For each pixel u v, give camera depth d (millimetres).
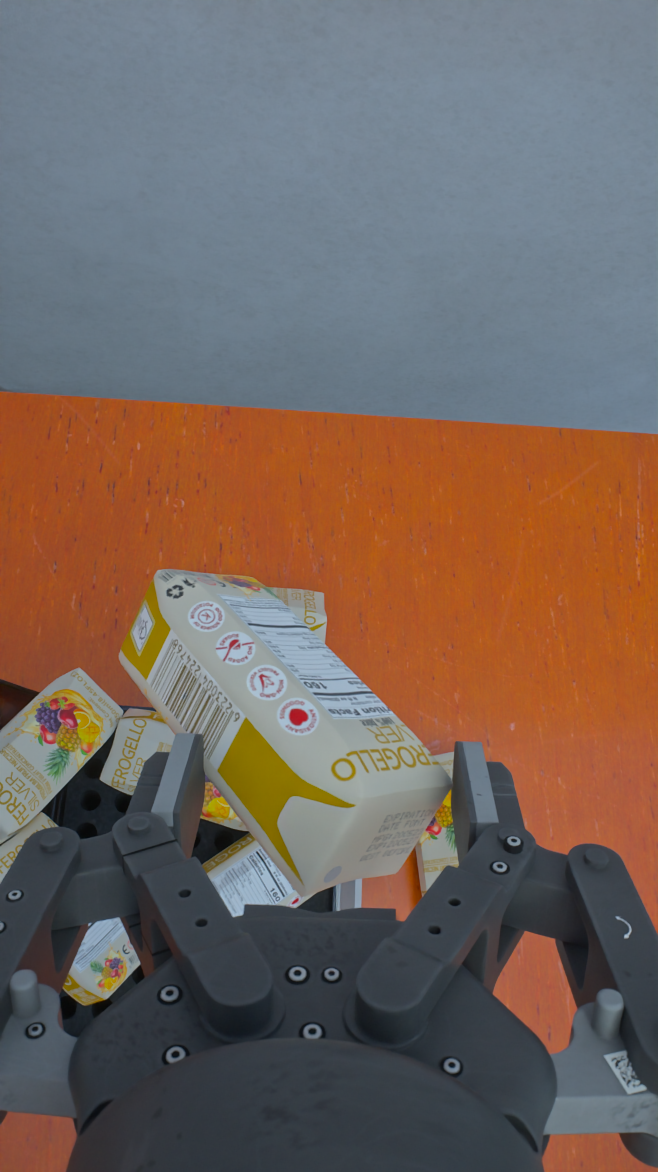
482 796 233
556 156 980
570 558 753
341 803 233
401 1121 127
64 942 212
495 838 217
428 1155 124
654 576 757
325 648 283
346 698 262
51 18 838
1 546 699
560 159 984
